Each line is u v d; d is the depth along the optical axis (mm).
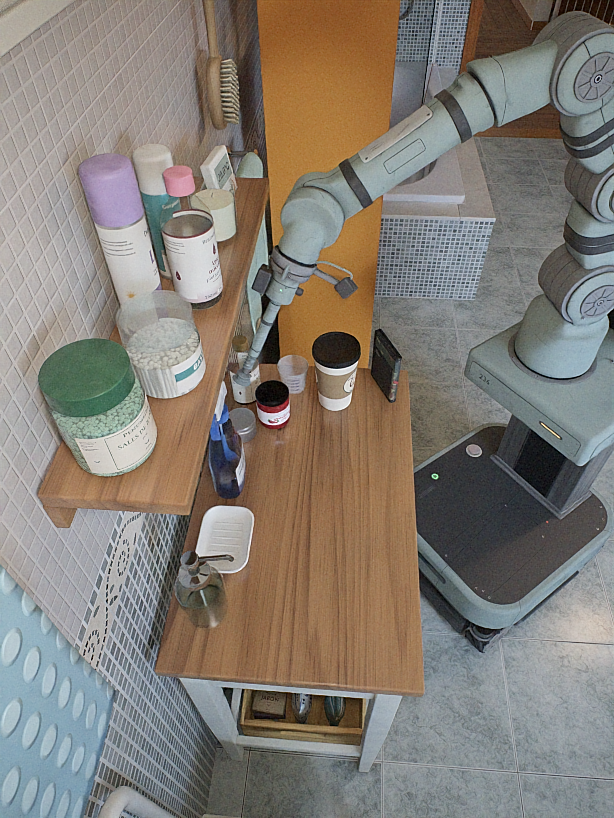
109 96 648
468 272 2580
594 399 1072
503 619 1465
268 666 845
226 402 1197
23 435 509
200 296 681
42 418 540
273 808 1385
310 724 1357
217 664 848
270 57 1181
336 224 787
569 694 1546
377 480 1062
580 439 1024
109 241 572
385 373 1160
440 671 1592
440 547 1557
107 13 630
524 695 1547
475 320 2590
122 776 796
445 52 3506
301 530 995
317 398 1201
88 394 463
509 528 1592
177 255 640
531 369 1120
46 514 556
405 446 1113
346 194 782
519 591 1470
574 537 1570
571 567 1516
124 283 609
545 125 3977
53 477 541
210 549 963
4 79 452
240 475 1003
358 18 1117
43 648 336
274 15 1124
